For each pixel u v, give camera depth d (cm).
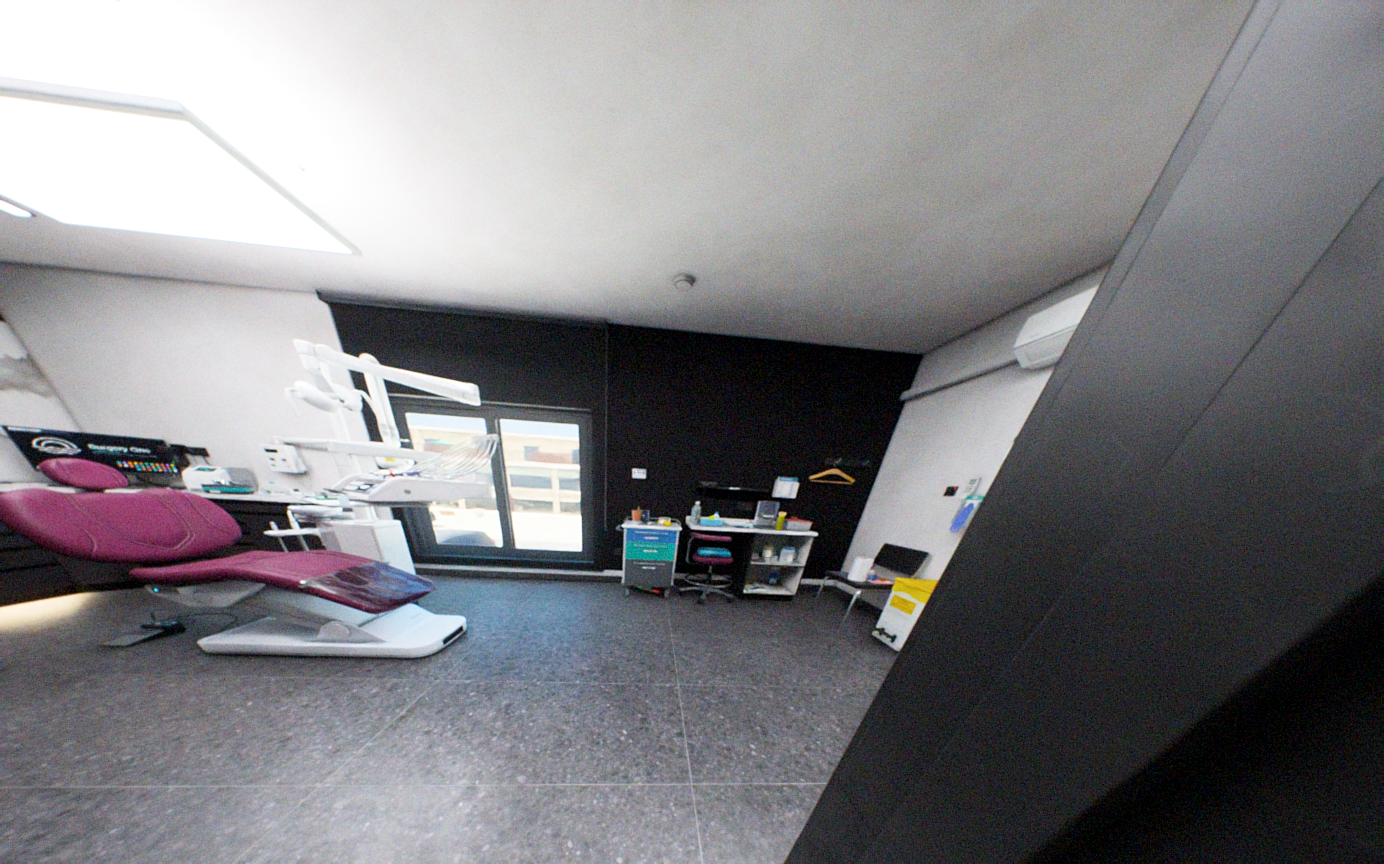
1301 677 5.8
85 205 124.1
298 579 151.4
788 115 101.0
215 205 120.2
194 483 247.6
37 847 80.4
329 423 257.1
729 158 115.0
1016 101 94.0
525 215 145.2
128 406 245.8
